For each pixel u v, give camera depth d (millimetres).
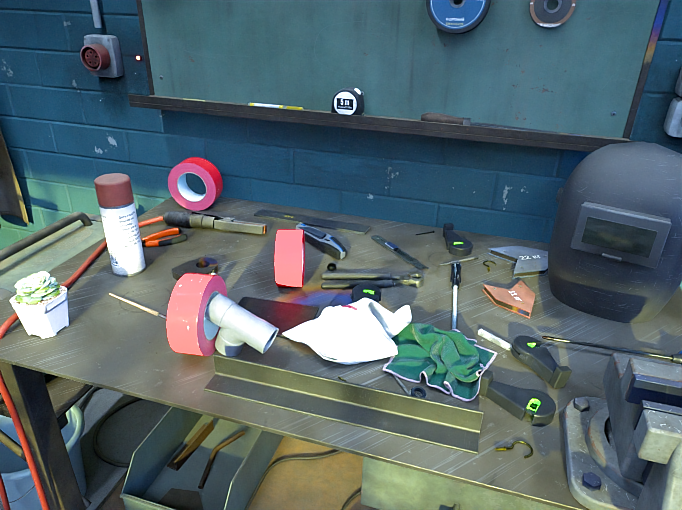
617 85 1060
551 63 1078
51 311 872
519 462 677
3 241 1873
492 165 1236
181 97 1368
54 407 1145
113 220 1010
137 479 1272
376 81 1200
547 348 888
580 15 1026
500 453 689
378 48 1166
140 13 1296
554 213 1243
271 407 754
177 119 1437
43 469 1059
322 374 819
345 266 1126
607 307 949
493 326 941
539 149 1188
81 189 1653
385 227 1306
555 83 1092
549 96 1106
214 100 1343
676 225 846
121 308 968
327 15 1167
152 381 797
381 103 1219
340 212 1415
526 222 1272
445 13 1051
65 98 1516
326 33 1185
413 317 961
